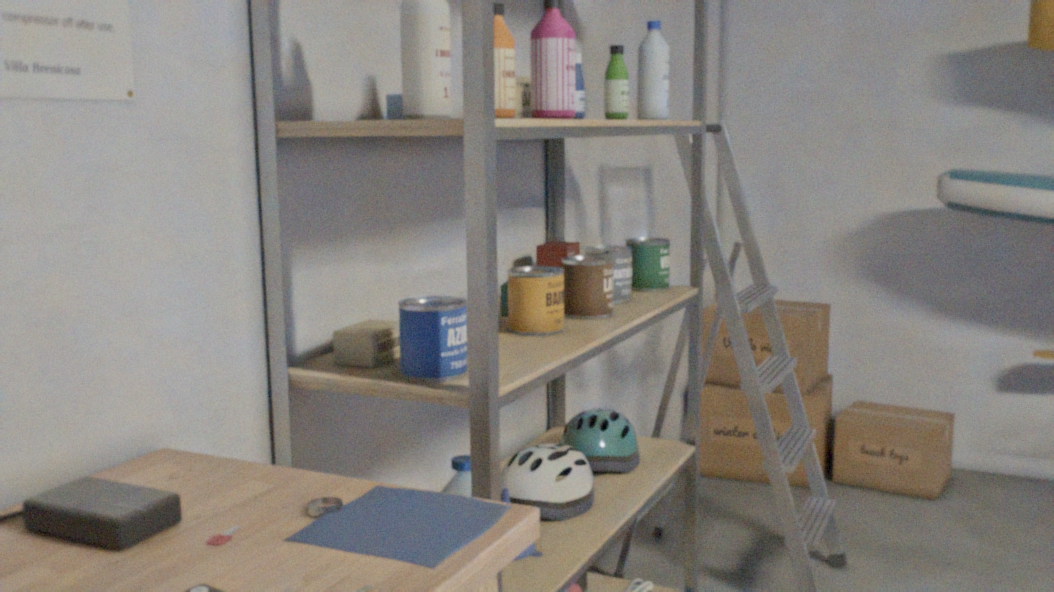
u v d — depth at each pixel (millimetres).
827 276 4224
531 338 2008
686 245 3996
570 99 1962
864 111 4063
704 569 3209
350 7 1912
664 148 3671
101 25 1396
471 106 1512
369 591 1049
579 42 2908
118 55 1426
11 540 1190
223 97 1622
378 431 2088
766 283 3168
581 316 2199
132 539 1163
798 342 3861
